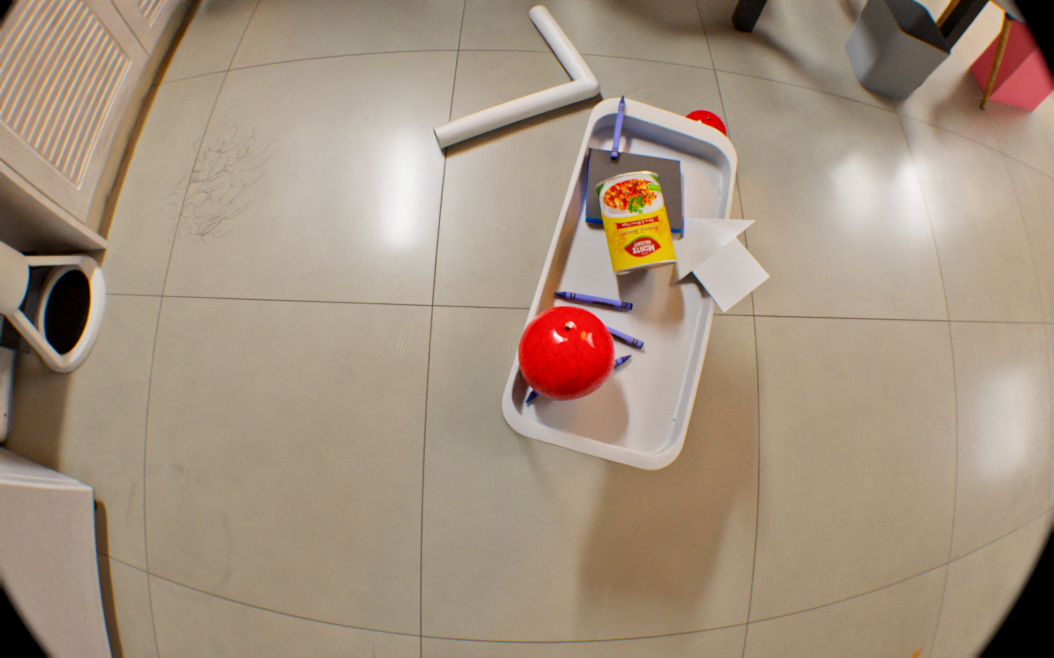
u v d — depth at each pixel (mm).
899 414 914
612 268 644
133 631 756
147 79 1114
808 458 895
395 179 1043
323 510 866
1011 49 977
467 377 937
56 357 880
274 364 938
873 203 1052
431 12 1178
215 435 896
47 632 507
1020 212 1079
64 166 804
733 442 906
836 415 917
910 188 1071
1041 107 1261
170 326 954
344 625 805
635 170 664
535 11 1127
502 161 1055
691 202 671
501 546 856
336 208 1025
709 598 824
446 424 914
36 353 925
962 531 825
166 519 842
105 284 978
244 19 1194
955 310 981
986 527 821
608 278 641
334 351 946
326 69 1128
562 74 1121
